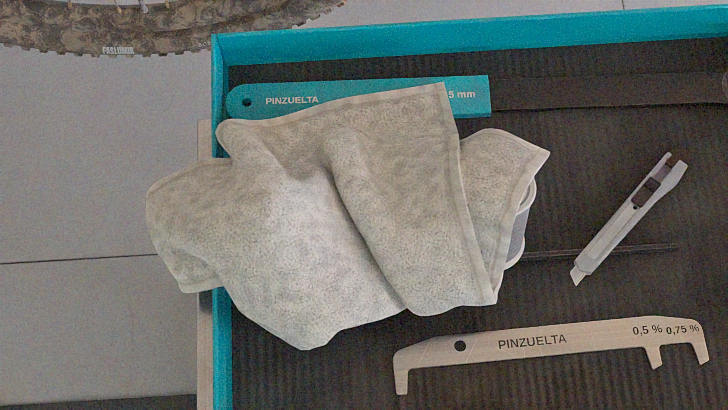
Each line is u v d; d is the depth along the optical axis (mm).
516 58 753
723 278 688
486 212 626
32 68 1693
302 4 1178
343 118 723
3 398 1488
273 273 609
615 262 693
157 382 1493
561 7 1722
